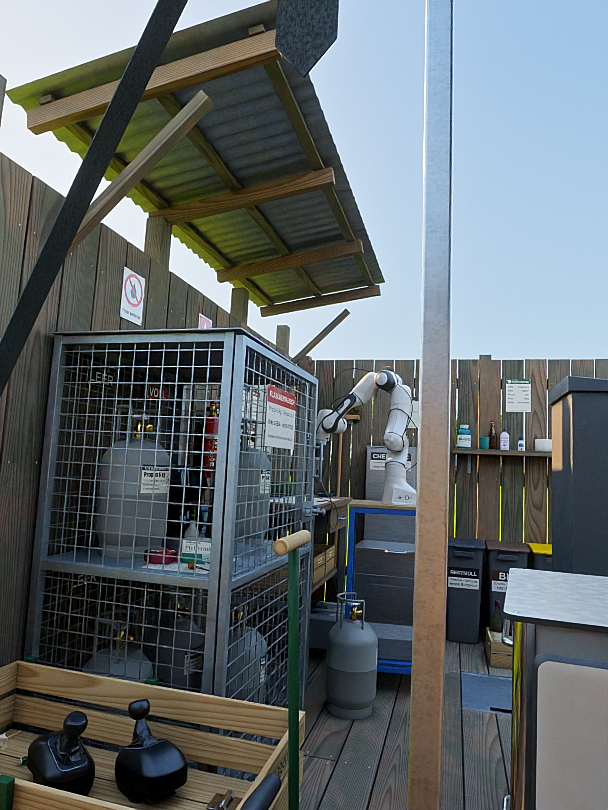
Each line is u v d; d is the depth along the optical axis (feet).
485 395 13.293
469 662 10.262
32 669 4.890
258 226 9.661
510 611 2.764
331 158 7.842
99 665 5.667
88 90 5.856
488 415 13.217
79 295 6.179
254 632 6.878
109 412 6.759
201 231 9.505
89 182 1.776
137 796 3.931
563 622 2.611
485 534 12.900
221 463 5.063
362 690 7.730
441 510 1.241
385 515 13.124
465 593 11.500
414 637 1.223
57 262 1.850
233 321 10.500
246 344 5.264
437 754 1.178
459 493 13.171
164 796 4.025
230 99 6.409
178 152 7.335
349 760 6.610
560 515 6.233
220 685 4.821
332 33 1.313
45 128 6.054
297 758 3.463
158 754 3.976
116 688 4.656
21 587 5.387
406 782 6.180
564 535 5.984
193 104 5.485
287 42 1.343
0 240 5.072
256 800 2.248
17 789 3.101
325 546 12.005
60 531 5.932
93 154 1.736
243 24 5.356
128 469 5.793
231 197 8.173
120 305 6.945
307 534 3.859
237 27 5.379
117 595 6.784
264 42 5.354
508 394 13.146
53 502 5.823
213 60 5.483
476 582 11.463
